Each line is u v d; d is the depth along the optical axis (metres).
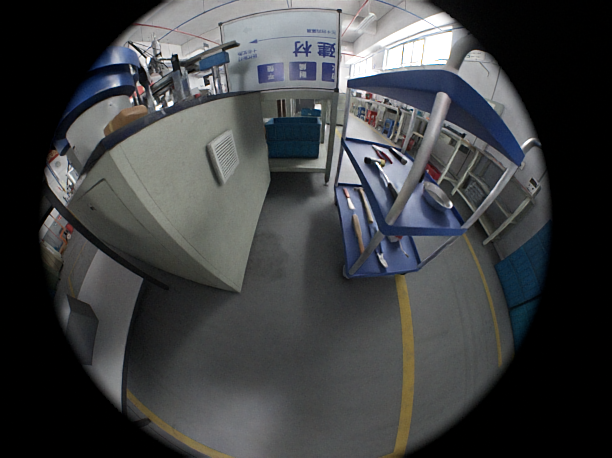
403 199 0.235
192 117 0.236
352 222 0.753
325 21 0.249
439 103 0.087
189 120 0.230
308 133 1.007
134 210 0.174
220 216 0.459
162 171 0.195
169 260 0.399
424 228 0.288
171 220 0.238
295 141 1.062
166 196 0.217
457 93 0.058
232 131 0.454
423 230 0.294
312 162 1.136
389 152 0.650
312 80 0.574
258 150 0.788
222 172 0.413
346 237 0.694
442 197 0.376
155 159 0.170
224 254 0.488
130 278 0.418
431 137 0.130
